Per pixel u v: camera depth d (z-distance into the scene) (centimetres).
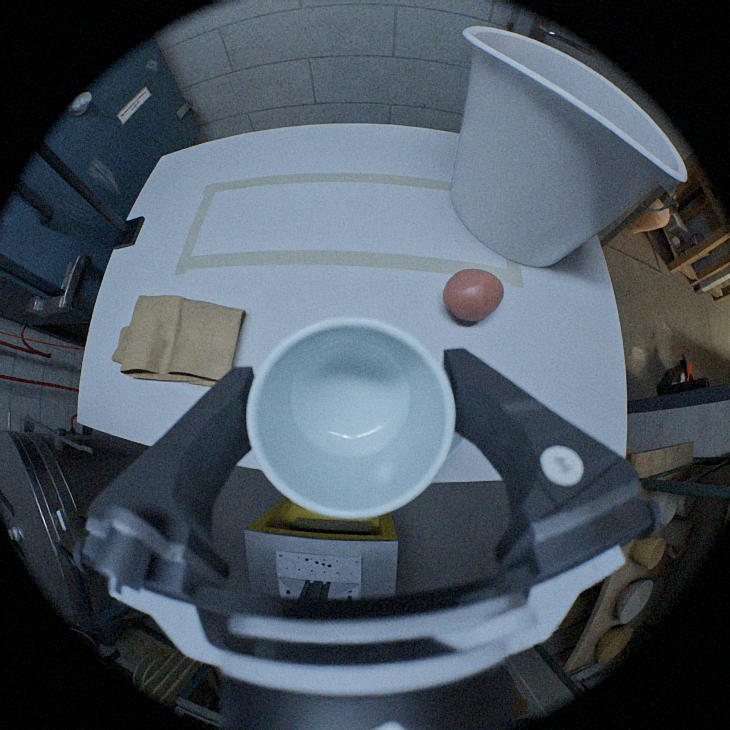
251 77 54.1
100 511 5.2
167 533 5.2
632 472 5.3
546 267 35.6
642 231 131.0
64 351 88.4
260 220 37.2
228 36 35.0
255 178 38.9
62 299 34.8
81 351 101.1
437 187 38.0
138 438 31.8
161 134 49.6
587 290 35.0
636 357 113.7
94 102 21.1
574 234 25.2
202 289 35.4
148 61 26.9
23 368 61.0
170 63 37.6
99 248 43.7
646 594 31.1
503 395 8.9
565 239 26.7
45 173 19.6
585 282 35.3
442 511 103.8
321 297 34.8
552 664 37.6
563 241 27.2
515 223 28.2
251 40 39.0
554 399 32.3
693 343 115.0
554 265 35.7
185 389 33.0
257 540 59.0
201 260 36.2
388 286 35.0
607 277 35.6
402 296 34.7
